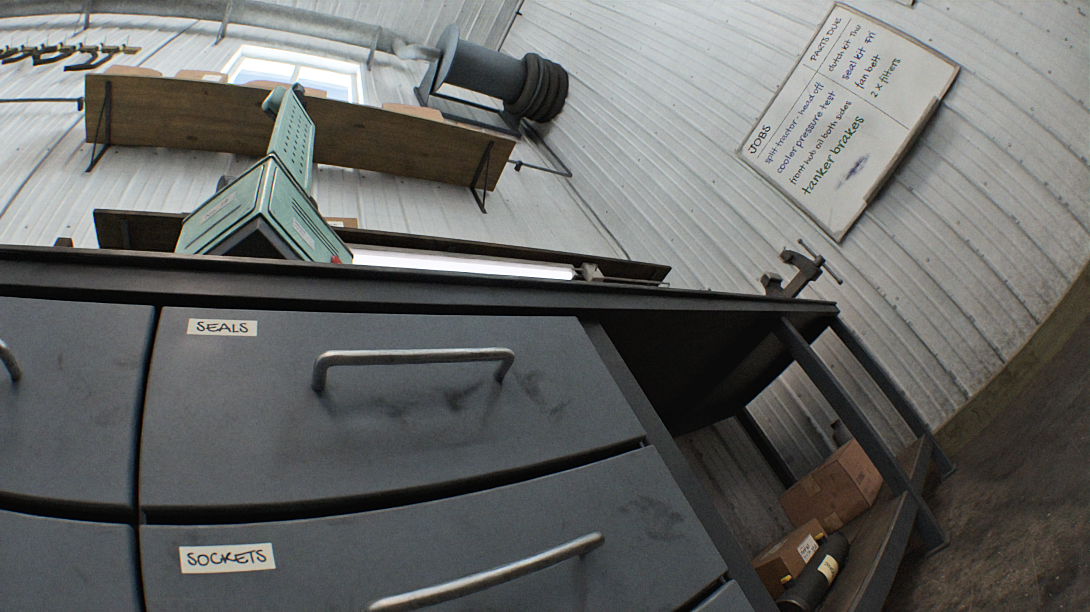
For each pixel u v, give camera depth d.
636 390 0.599
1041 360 0.950
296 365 0.350
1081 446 0.401
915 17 1.327
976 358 1.214
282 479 0.269
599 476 0.431
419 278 0.515
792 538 0.869
